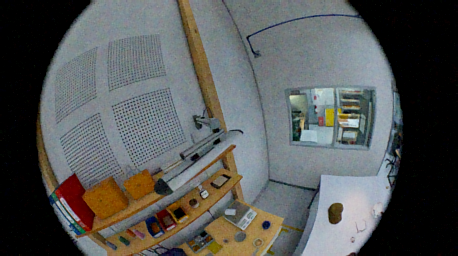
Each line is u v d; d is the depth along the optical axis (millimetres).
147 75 624
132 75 534
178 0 535
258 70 1548
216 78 1083
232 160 1159
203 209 667
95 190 225
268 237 592
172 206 670
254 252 482
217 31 1048
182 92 838
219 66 1104
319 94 3460
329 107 3039
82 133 292
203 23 883
